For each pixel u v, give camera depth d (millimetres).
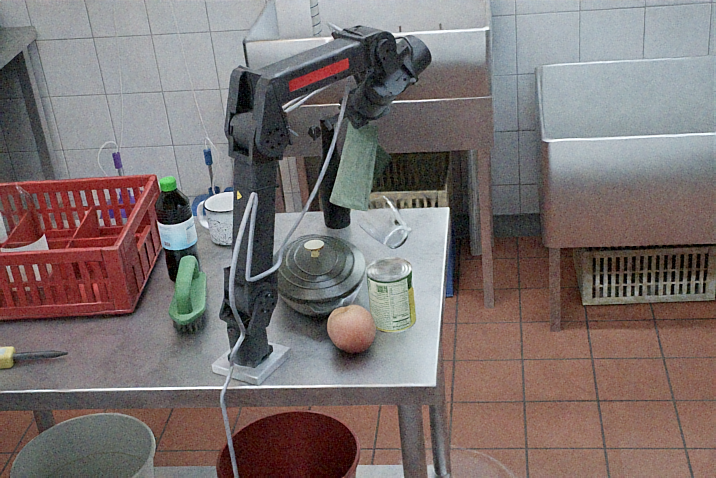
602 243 3090
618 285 3335
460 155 3696
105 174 3596
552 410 2945
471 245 3712
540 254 3693
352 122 1849
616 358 3129
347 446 2210
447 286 3466
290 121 3149
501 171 3710
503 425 2906
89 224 2096
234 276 1555
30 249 1898
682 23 3405
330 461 2272
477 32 2966
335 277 1828
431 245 2036
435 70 3031
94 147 3814
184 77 3652
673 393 2966
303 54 1639
